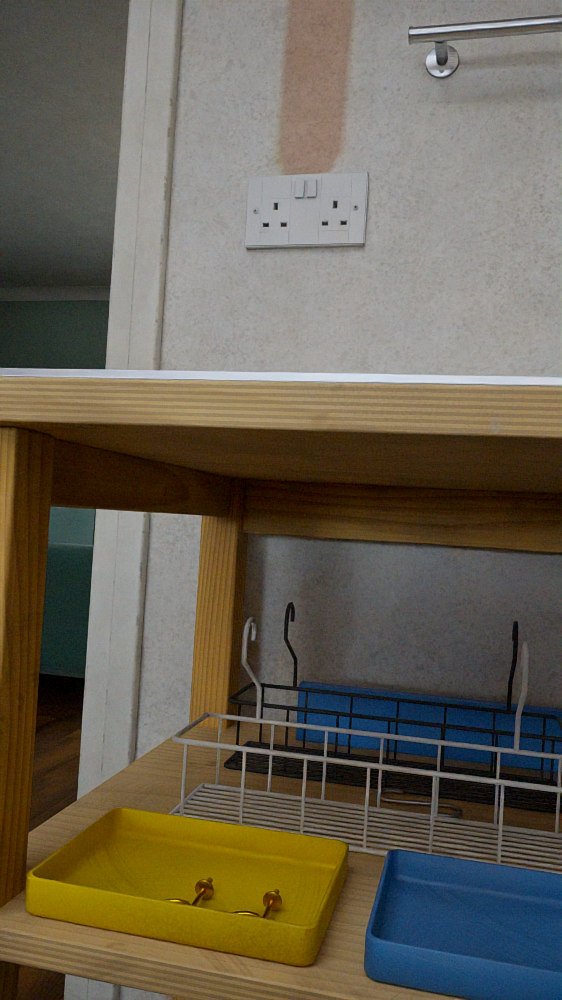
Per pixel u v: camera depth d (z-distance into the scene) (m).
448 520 0.834
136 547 0.958
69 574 2.830
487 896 0.498
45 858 0.522
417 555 0.897
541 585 0.865
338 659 0.914
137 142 0.985
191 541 0.960
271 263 0.950
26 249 5.134
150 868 0.510
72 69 2.995
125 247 0.983
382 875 0.476
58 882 0.443
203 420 0.396
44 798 1.985
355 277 0.926
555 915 0.479
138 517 0.959
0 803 0.448
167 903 0.428
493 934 0.452
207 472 0.802
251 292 0.954
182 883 0.492
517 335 0.881
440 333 0.901
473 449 0.424
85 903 0.438
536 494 0.815
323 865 0.525
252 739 0.832
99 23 2.702
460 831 0.605
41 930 0.433
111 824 0.553
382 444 0.427
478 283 0.893
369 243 0.923
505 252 0.887
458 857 0.556
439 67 0.907
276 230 0.941
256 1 0.967
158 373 0.425
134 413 0.404
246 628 0.617
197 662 0.877
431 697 0.810
